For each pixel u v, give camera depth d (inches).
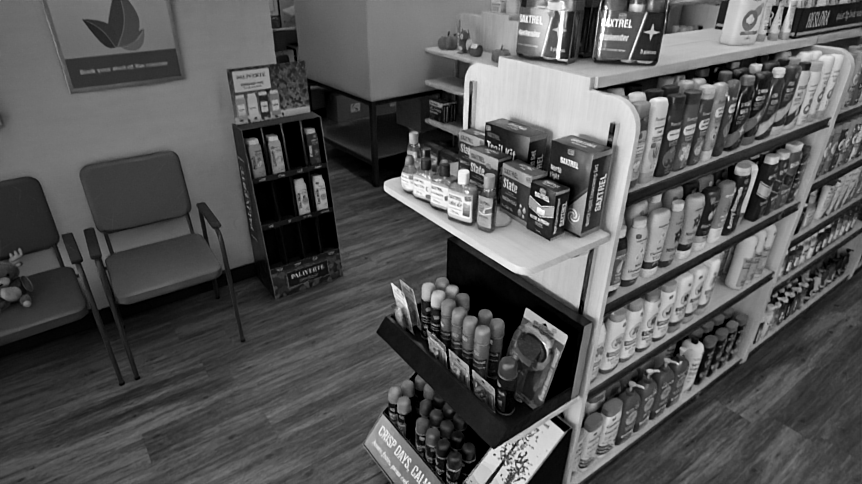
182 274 97.17
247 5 105.52
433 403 77.82
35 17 87.25
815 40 75.68
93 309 90.44
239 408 93.78
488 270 68.92
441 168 54.92
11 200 92.59
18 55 87.90
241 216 122.50
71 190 100.29
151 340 109.49
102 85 96.12
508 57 59.26
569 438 67.06
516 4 151.02
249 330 112.59
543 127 57.34
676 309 73.07
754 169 72.10
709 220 67.56
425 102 196.10
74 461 83.80
